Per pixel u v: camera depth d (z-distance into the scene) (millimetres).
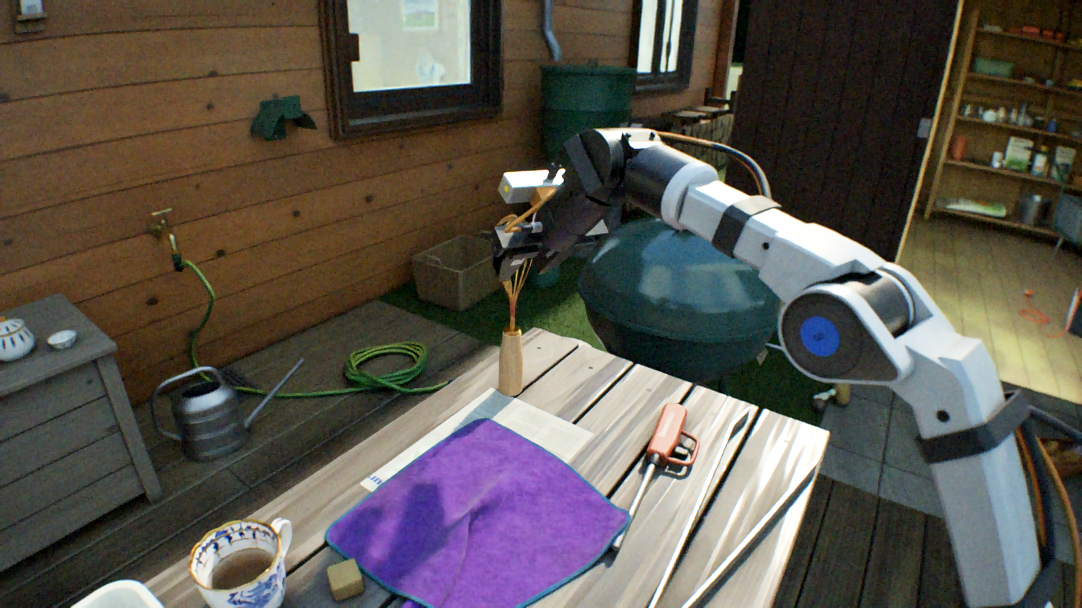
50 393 1295
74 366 1311
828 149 2466
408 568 512
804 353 354
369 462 646
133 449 1511
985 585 295
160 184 1912
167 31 1779
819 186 2544
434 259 2742
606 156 483
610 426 719
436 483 615
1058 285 3408
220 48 1949
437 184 3108
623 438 698
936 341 322
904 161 2296
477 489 608
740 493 614
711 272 1105
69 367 1301
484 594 491
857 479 1786
